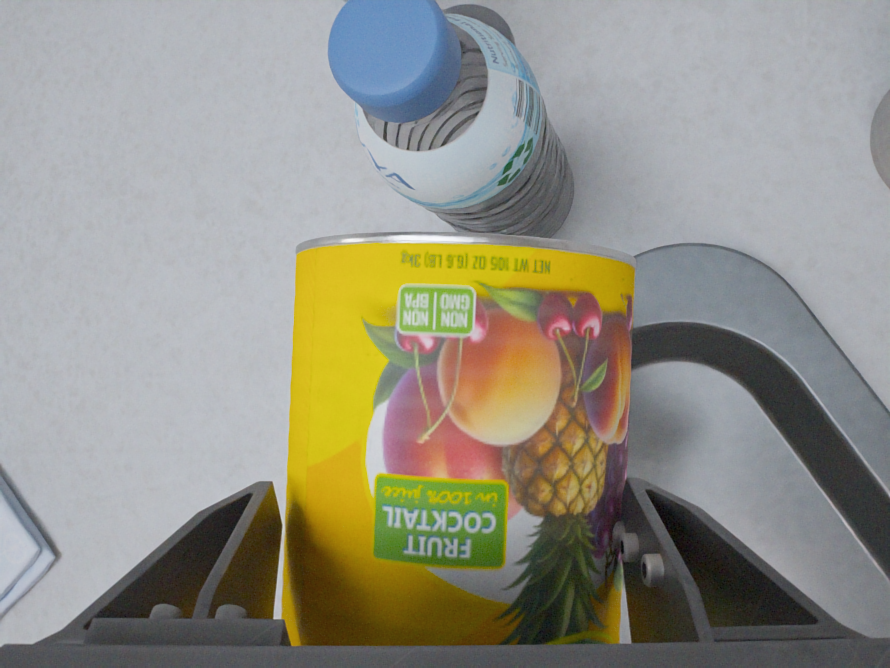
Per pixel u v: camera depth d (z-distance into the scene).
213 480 0.439
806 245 0.357
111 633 0.086
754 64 0.365
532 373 0.135
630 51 0.382
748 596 0.130
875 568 0.343
